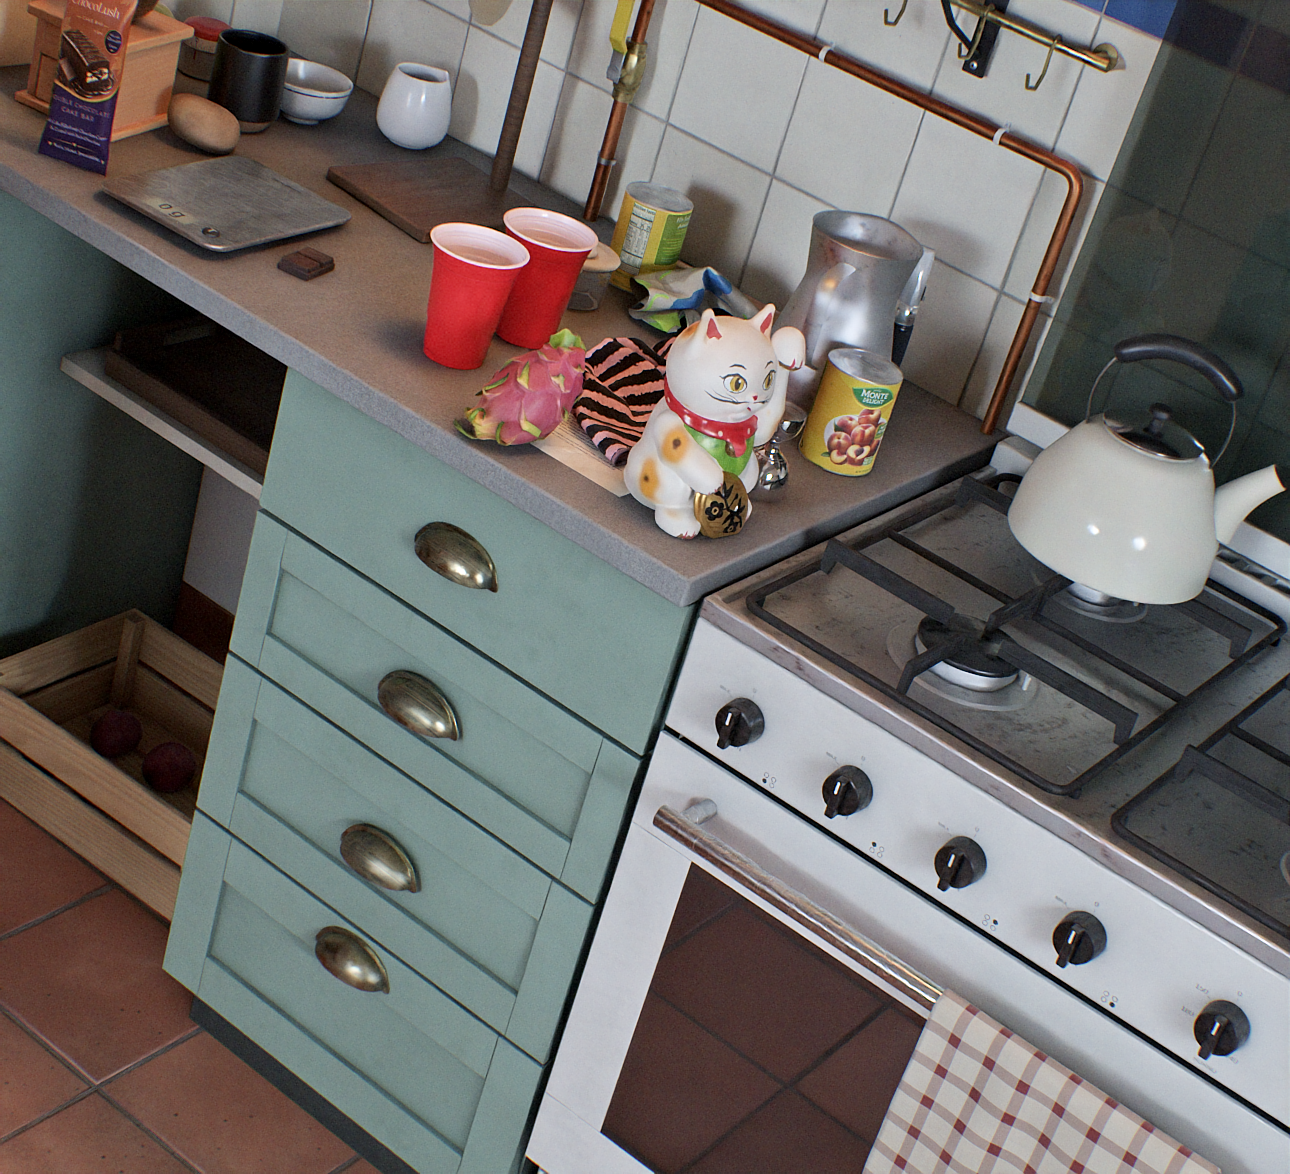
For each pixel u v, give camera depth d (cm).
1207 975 179.6
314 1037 244.0
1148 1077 184.4
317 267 229.5
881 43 242.4
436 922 229.2
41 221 271.0
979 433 241.8
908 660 199.9
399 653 222.7
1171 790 193.5
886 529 218.3
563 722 211.6
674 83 258.7
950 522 227.6
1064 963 183.1
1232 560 231.3
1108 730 199.5
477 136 276.8
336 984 240.3
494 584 211.9
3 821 287.5
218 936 249.5
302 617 229.3
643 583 199.4
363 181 252.0
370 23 282.0
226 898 247.1
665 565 197.7
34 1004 261.1
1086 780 188.2
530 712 213.7
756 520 209.8
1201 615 216.5
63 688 303.2
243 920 246.4
